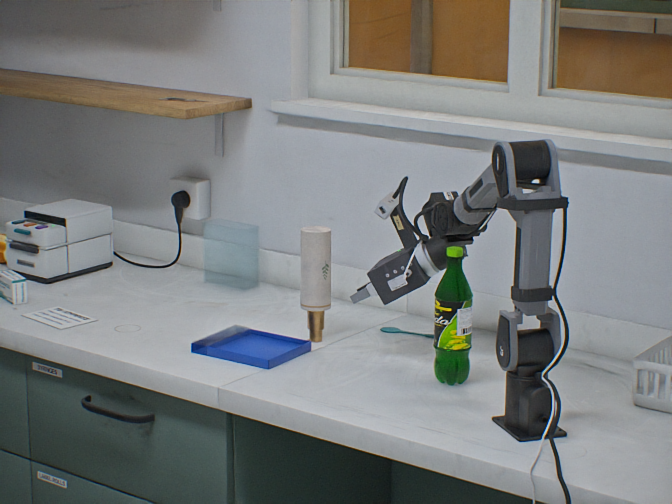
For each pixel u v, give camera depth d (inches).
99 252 124.21
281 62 116.45
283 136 117.76
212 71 121.05
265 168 119.55
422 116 109.17
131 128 128.01
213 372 99.14
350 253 115.86
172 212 124.63
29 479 111.46
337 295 116.65
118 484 105.34
